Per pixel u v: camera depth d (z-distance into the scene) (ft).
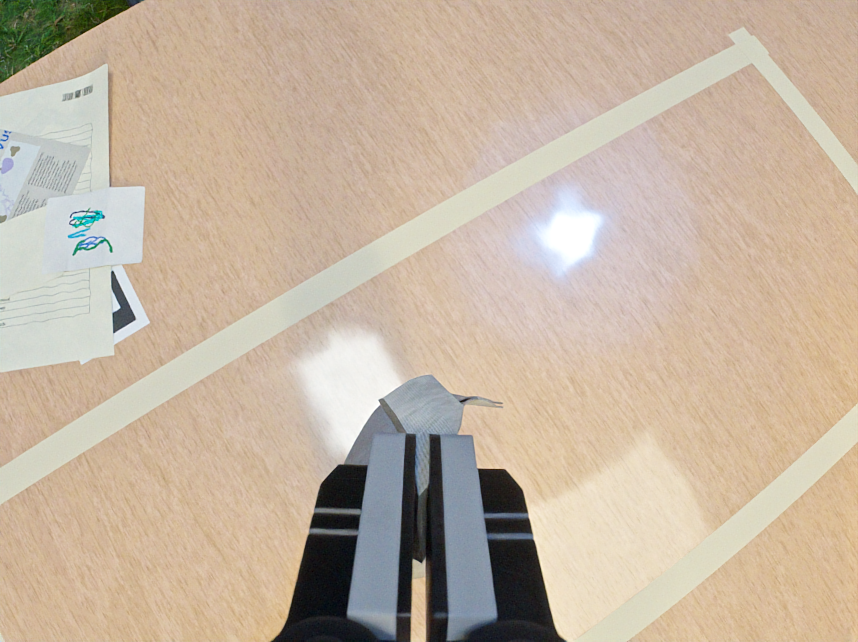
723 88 1.780
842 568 1.441
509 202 1.632
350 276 1.553
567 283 1.586
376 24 1.751
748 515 1.464
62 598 1.309
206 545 1.369
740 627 1.393
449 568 0.204
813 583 1.428
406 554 0.210
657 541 1.437
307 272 1.549
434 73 1.719
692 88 1.769
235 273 1.536
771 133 1.752
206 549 1.367
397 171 1.634
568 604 1.388
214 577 1.352
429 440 0.292
